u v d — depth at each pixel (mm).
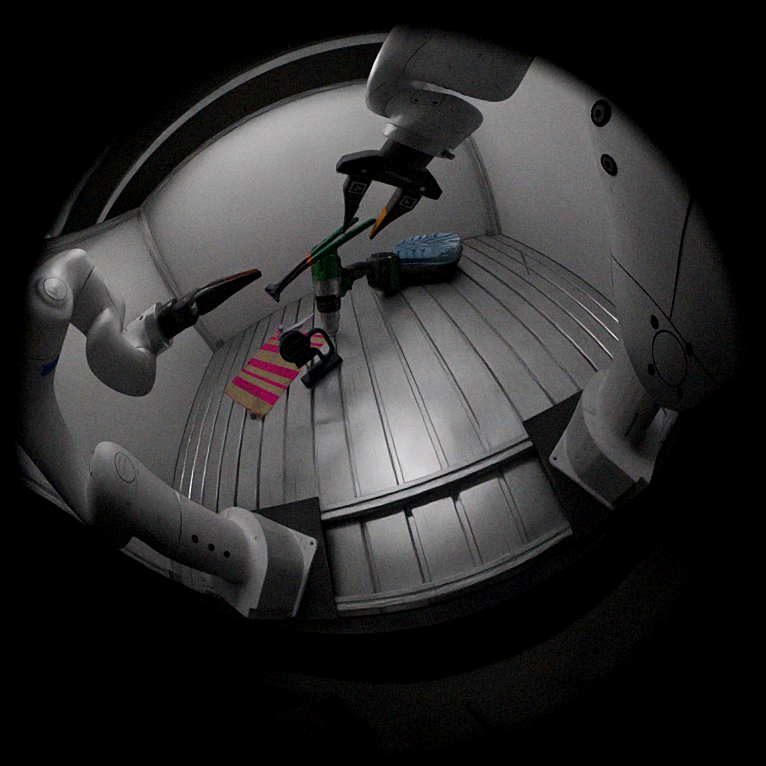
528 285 500
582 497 198
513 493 263
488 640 513
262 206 563
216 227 553
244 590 175
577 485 210
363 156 165
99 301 89
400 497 290
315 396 482
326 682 427
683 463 288
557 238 468
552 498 237
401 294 648
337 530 304
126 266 324
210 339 827
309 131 376
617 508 177
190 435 569
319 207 624
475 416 349
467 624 620
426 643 600
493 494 272
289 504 321
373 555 269
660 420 127
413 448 350
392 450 372
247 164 410
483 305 498
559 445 246
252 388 580
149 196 230
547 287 476
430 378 419
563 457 235
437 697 253
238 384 620
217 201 478
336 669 525
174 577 252
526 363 373
